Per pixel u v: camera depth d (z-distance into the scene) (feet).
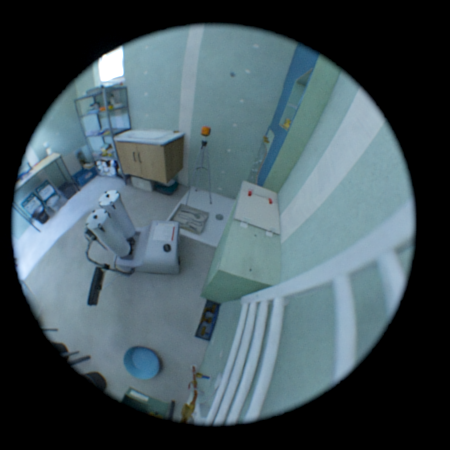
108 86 2.372
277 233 1.562
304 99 0.949
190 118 3.926
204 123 3.986
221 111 3.504
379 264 0.190
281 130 1.734
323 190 0.927
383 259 0.178
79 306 2.401
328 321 0.468
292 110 1.676
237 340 0.907
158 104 3.611
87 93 2.279
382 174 0.343
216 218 5.467
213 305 3.412
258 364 0.778
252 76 2.335
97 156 4.871
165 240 3.294
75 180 5.079
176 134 4.125
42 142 2.532
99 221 1.972
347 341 0.178
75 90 2.588
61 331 1.645
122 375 1.619
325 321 0.487
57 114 2.537
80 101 3.245
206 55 2.023
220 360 1.534
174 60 2.209
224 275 1.293
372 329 0.209
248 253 1.361
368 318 0.256
